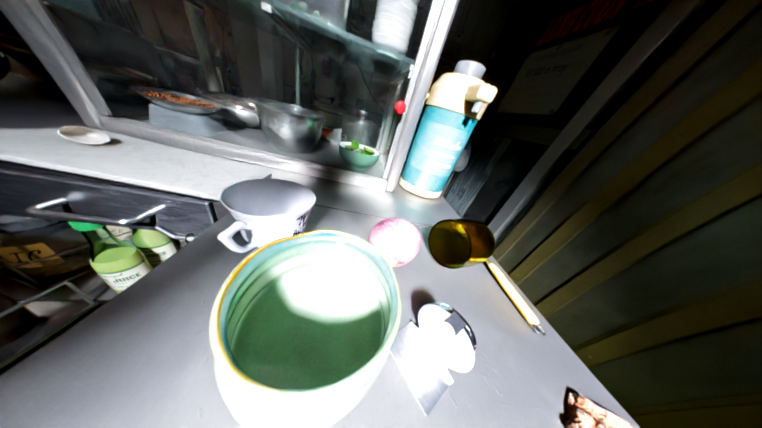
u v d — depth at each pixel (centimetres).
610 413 16.9
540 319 24.6
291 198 24.5
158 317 14.4
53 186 28.3
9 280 44.7
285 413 8.0
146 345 13.0
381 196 44.6
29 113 33.9
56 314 41.3
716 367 45.5
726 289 45.3
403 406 13.7
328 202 35.4
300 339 14.4
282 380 12.0
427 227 37.6
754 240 44.0
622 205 61.1
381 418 12.9
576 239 70.2
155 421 10.7
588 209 67.3
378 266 16.4
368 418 12.7
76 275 46.8
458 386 15.7
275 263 15.3
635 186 58.8
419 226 37.1
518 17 116.7
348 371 13.1
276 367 12.5
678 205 52.2
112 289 46.7
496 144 122.4
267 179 22.8
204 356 13.2
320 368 13.2
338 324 16.0
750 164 45.7
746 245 44.6
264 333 13.8
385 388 14.2
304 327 15.2
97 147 29.2
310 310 16.4
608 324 59.8
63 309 42.1
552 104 92.3
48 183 28.0
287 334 14.4
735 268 45.1
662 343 50.5
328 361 13.6
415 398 14.2
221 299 9.7
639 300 55.2
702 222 48.1
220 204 32.2
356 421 12.4
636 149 60.8
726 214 46.8
